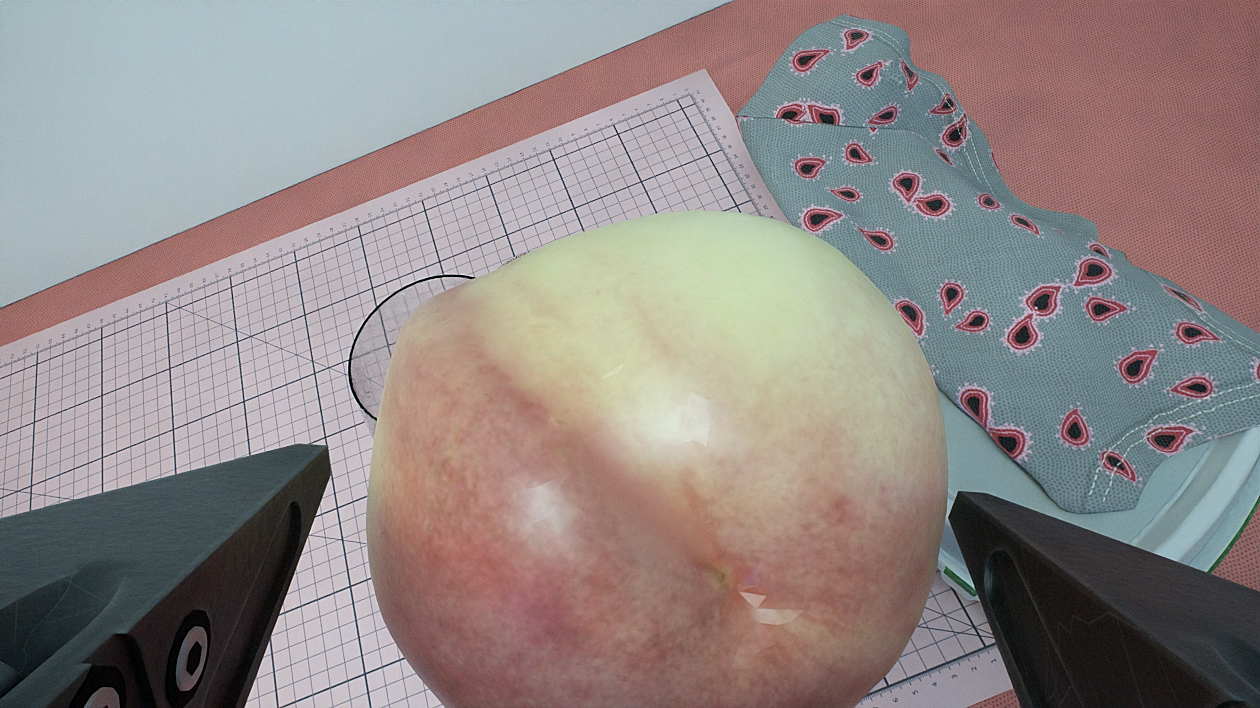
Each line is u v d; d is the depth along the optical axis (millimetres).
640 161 590
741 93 608
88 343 604
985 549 109
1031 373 388
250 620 91
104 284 634
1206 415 372
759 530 92
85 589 71
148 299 614
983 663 397
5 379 602
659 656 91
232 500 91
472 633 92
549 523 87
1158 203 501
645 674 91
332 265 596
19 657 64
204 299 603
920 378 105
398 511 97
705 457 91
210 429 547
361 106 614
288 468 103
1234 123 518
